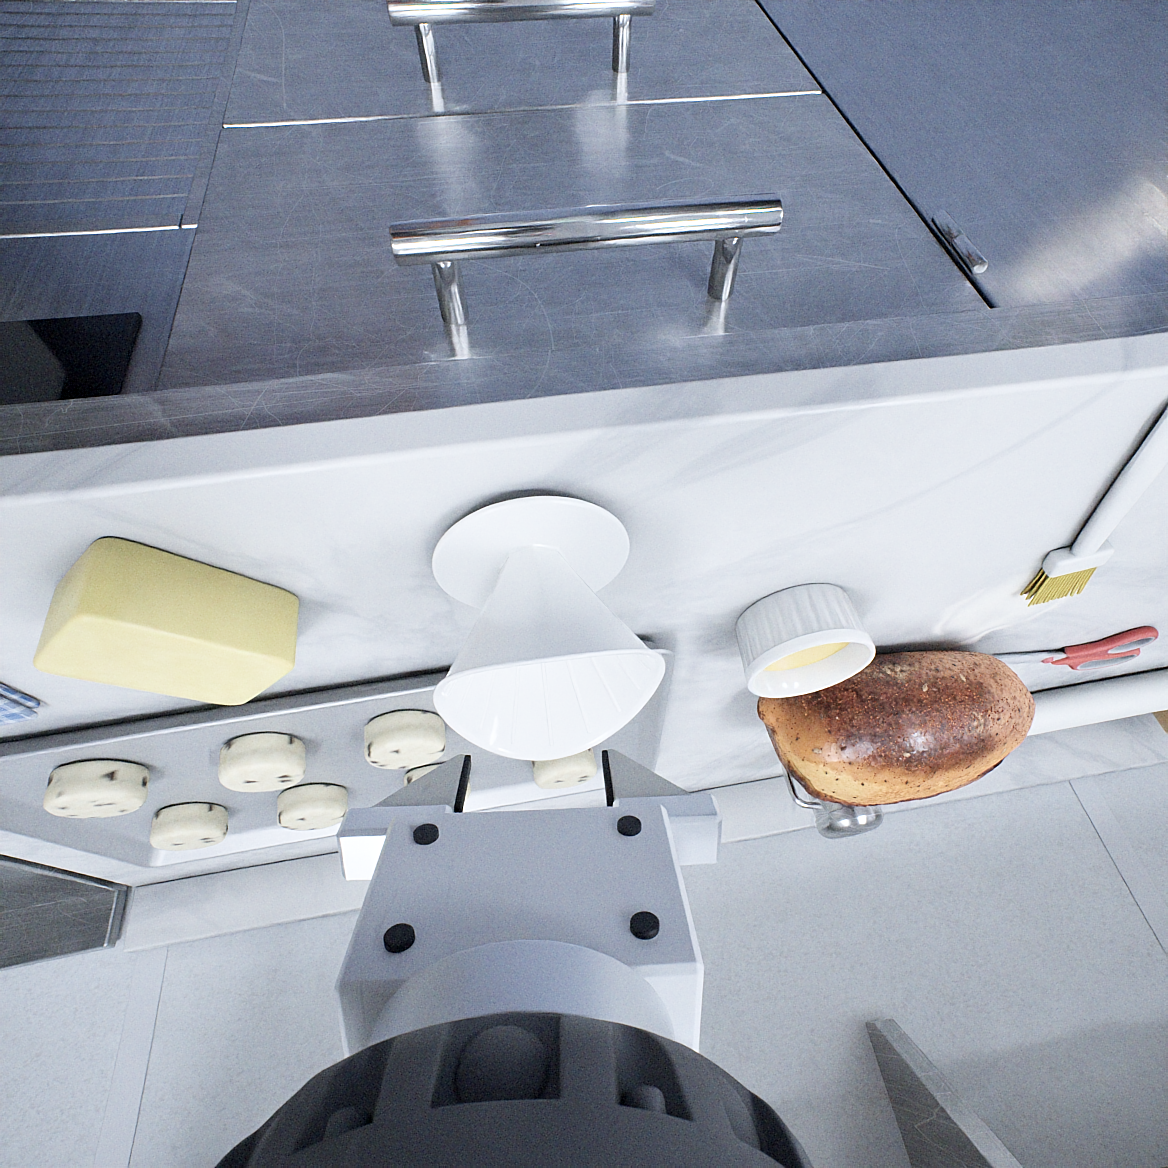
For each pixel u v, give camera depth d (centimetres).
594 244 36.5
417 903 14.5
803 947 82.1
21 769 49.3
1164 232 46.0
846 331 36.0
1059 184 49.3
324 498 31.3
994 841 89.0
